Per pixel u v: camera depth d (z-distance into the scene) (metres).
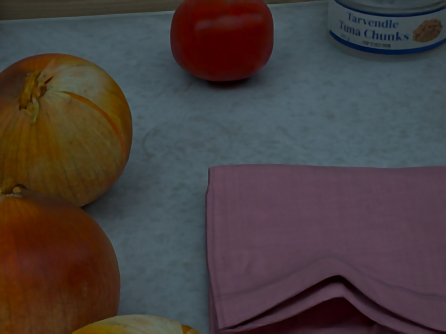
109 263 0.331
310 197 0.428
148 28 0.628
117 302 0.338
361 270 0.377
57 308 0.306
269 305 0.353
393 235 0.410
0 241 0.307
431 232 0.402
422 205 0.416
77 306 0.311
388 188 0.430
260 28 0.528
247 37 0.523
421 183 0.428
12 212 0.317
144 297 0.390
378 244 0.408
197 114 0.524
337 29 0.586
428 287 0.380
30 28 0.631
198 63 0.530
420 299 0.370
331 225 0.420
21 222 0.314
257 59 0.533
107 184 0.426
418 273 0.388
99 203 0.450
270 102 0.534
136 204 0.448
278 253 0.405
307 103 0.532
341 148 0.488
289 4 0.654
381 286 0.369
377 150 0.486
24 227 0.312
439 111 0.519
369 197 0.428
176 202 0.449
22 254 0.306
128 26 0.631
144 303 0.386
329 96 0.538
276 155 0.484
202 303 0.385
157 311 0.382
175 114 0.524
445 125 0.506
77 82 0.411
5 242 0.307
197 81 0.559
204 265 0.407
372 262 0.397
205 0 0.529
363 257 0.401
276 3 0.654
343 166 0.450
